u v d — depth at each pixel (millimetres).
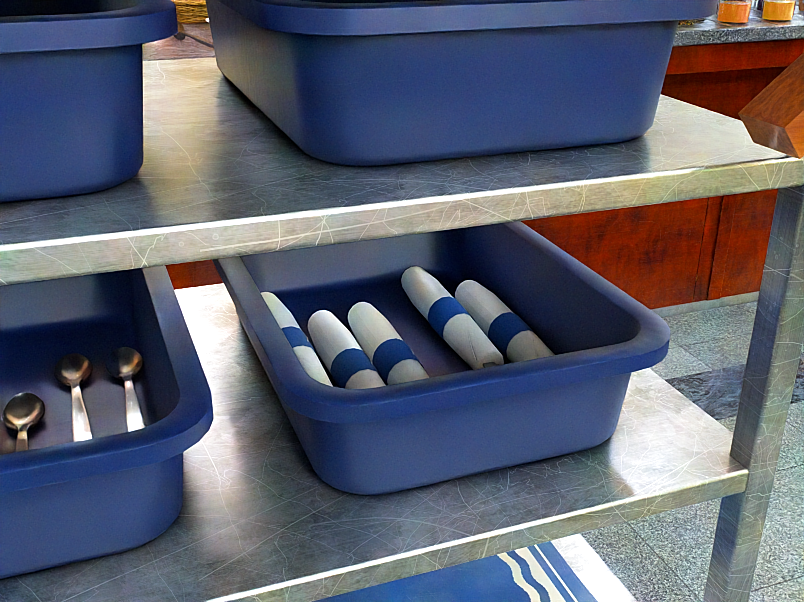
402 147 520
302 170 520
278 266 908
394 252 948
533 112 540
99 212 451
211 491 625
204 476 641
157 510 562
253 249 452
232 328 856
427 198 477
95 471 506
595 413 651
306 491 626
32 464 494
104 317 857
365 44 485
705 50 2503
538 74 529
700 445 680
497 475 644
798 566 1798
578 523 611
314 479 639
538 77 530
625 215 2632
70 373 761
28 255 415
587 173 518
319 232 461
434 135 524
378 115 506
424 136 522
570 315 751
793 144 502
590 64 538
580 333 739
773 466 656
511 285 844
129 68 462
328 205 463
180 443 525
